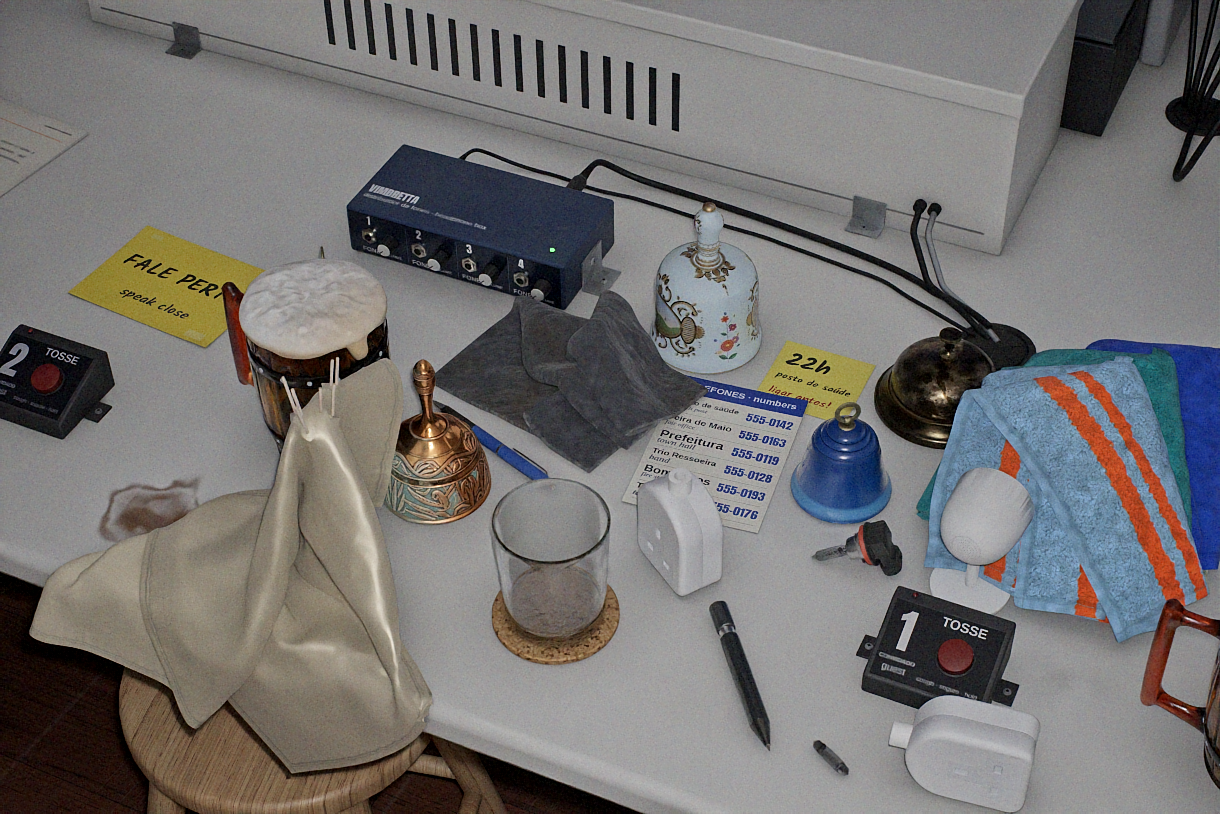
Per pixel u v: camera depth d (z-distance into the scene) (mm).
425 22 1797
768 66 1665
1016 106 1581
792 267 1680
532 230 1640
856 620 1388
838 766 1286
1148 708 1328
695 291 1541
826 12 1669
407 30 1811
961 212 1675
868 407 1550
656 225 1725
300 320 1411
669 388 1560
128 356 1605
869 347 1603
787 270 1677
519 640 1371
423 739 1714
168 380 1582
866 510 1454
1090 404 1395
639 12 1682
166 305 1651
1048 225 1719
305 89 1888
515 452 1505
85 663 2351
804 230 1708
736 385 1571
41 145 1823
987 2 1679
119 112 1863
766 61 1663
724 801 1276
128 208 1752
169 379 1583
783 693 1341
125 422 1547
